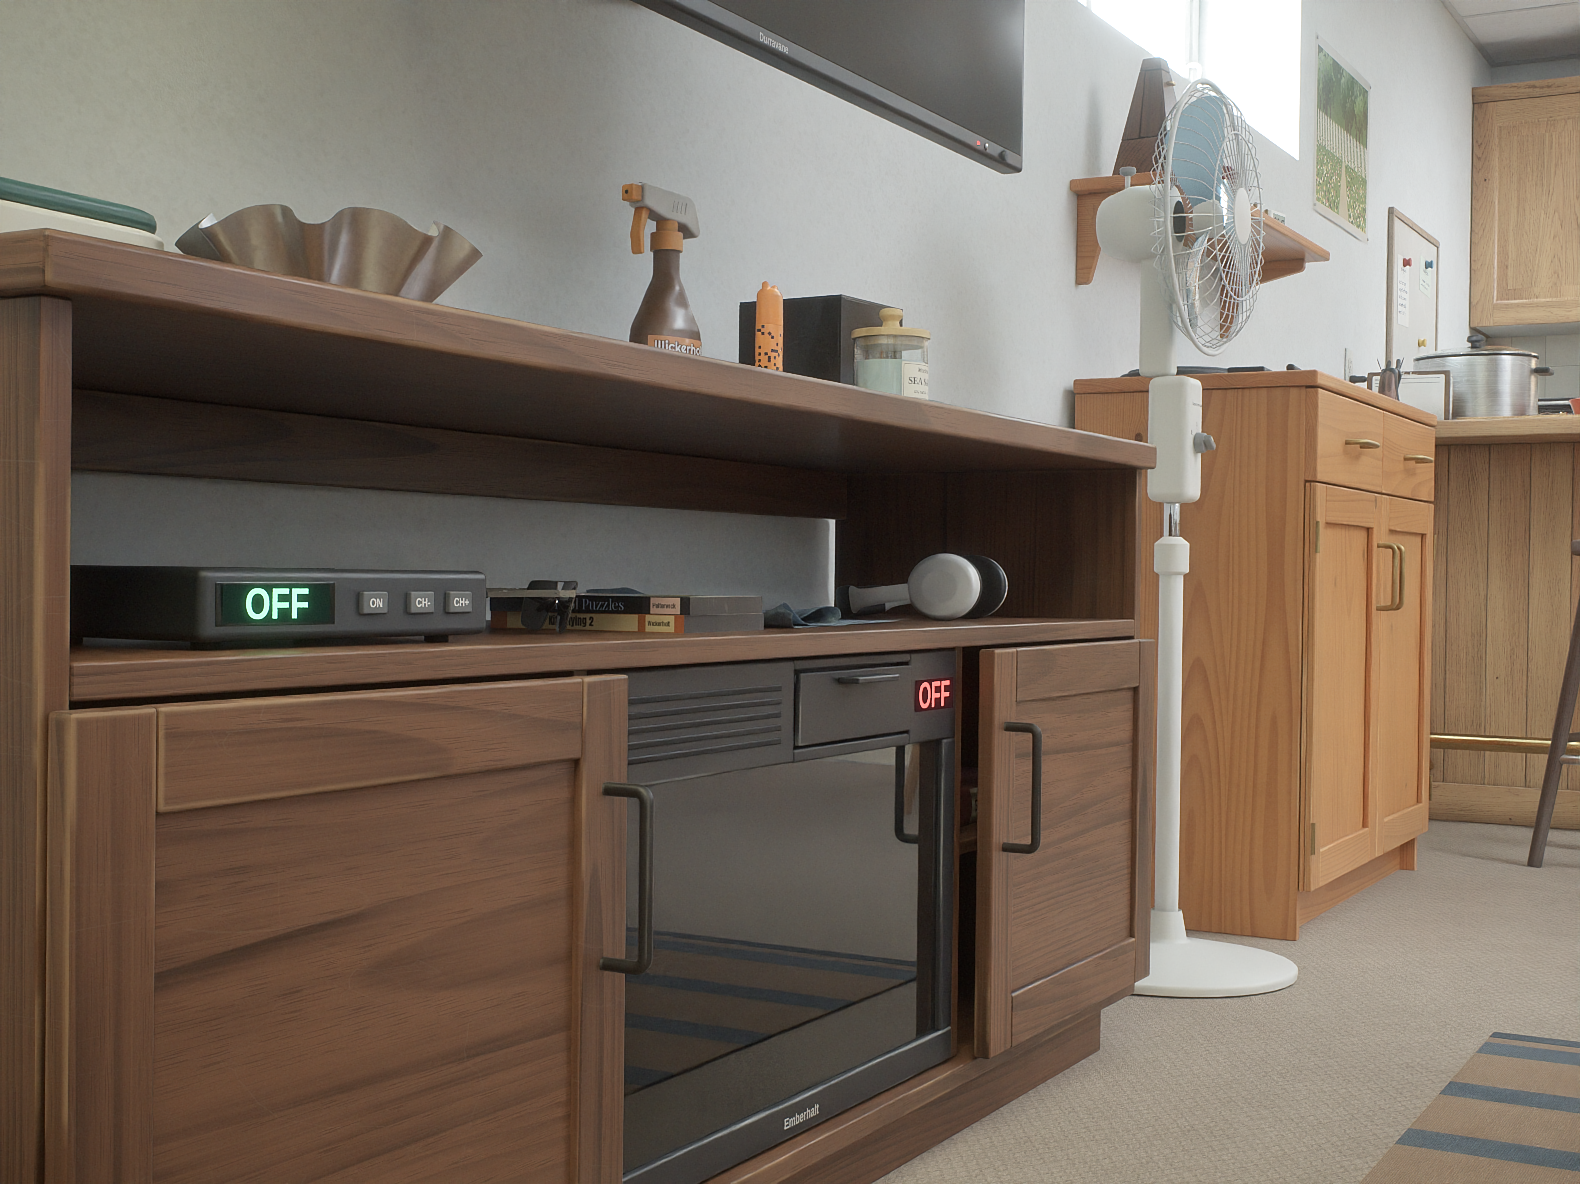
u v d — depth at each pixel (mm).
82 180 1483
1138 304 3557
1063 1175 1849
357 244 1228
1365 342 5088
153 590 1122
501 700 1229
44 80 1451
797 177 2446
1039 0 3123
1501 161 6267
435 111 1839
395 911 1155
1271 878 3085
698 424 1721
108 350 1191
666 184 2186
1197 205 2770
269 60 1651
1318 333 4672
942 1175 1845
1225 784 3121
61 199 1133
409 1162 1170
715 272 2280
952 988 1929
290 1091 1082
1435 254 5789
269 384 1398
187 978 1014
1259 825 3094
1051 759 2059
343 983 1117
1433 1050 2363
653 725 1442
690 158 2229
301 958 1087
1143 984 2648
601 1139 1334
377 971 1142
